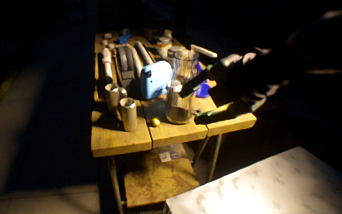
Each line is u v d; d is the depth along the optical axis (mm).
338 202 457
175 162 939
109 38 1212
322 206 449
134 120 501
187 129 505
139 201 786
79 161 1308
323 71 158
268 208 449
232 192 492
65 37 3903
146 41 1105
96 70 823
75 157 1340
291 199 463
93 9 6512
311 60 160
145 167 934
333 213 439
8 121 1741
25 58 3178
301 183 494
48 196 1089
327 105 1537
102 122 562
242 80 221
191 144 1340
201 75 308
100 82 758
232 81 232
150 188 834
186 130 502
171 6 5891
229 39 3079
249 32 3328
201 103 590
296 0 4956
